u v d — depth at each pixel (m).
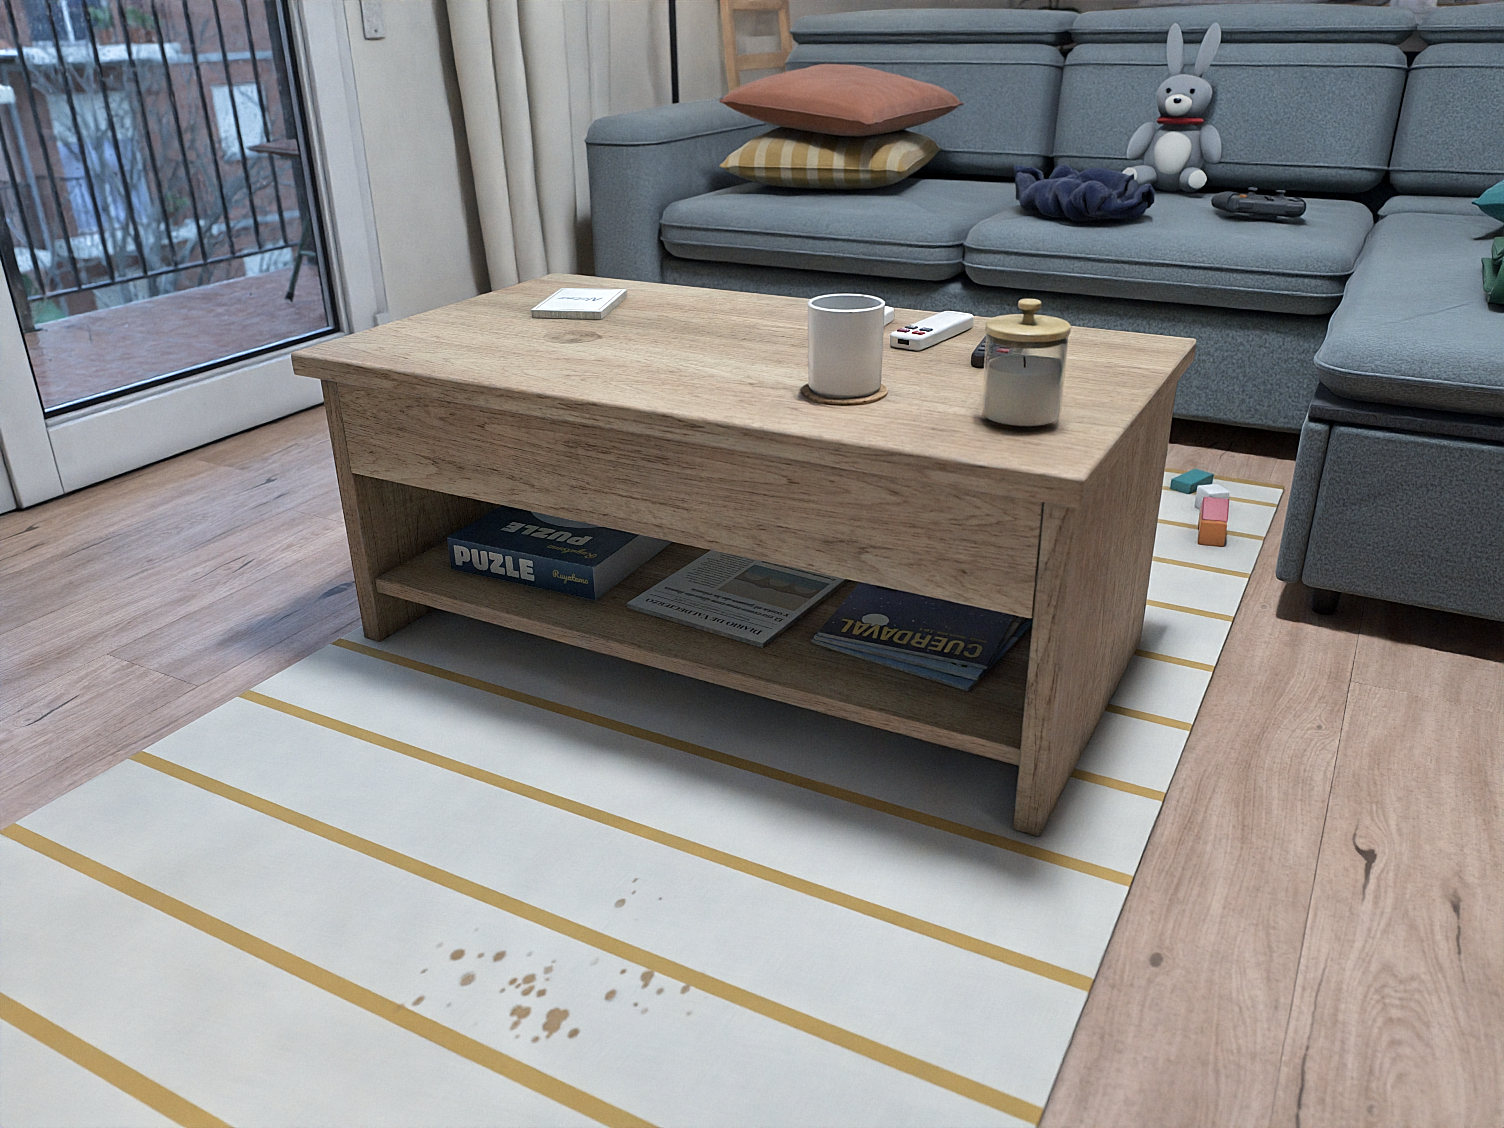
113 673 1.633
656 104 3.683
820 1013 1.056
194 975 1.109
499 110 2.824
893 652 1.419
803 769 1.393
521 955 1.126
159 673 1.631
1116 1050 1.020
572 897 1.198
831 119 2.547
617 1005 1.068
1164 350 1.451
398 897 1.202
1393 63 2.465
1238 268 2.160
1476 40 2.403
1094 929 1.146
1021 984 1.083
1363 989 1.079
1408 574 1.605
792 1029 1.040
